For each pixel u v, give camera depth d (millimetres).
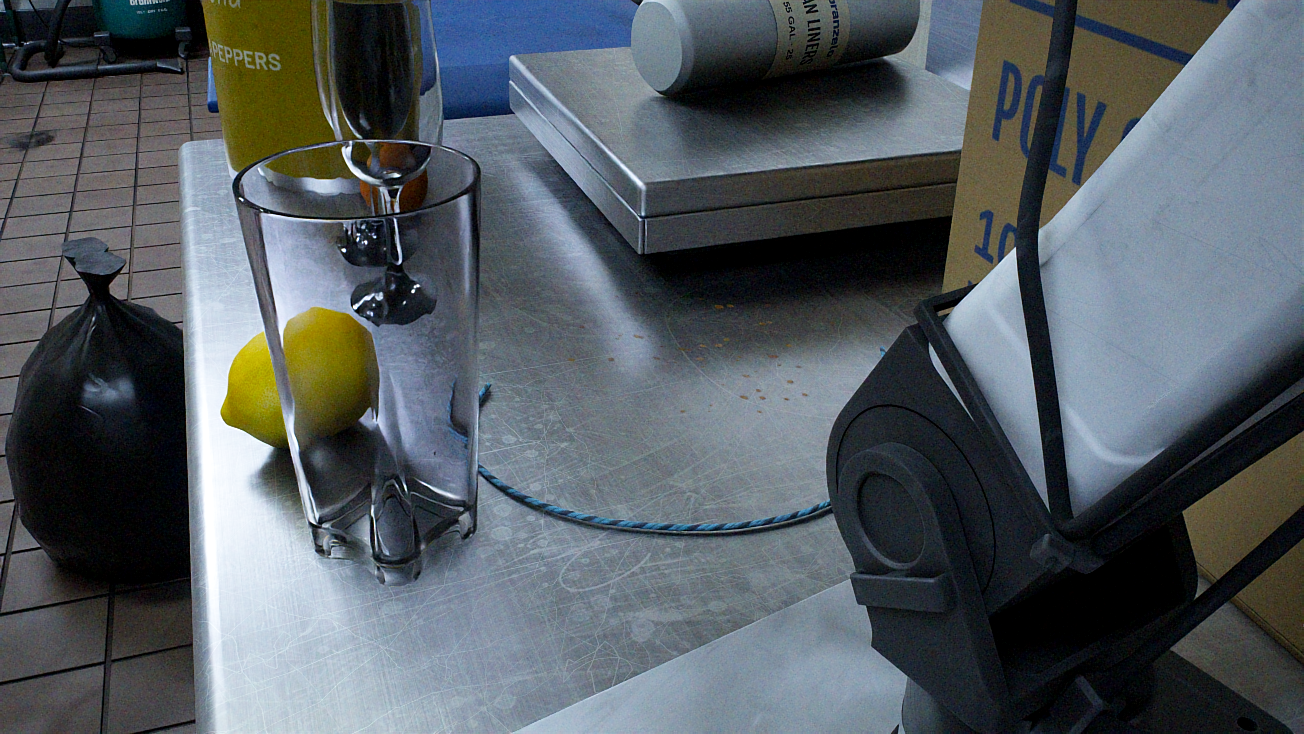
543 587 474
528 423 584
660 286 728
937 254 778
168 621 1762
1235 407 204
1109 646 300
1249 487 454
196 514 519
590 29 1255
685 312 696
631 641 447
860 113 822
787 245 788
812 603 441
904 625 297
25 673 1663
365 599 466
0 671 1665
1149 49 475
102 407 1701
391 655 438
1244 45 207
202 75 4426
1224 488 467
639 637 449
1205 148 217
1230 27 209
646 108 826
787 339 668
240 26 797
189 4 4900
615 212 741
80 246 1766
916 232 811
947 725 308
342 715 412
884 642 305
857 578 300
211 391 607
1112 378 243
